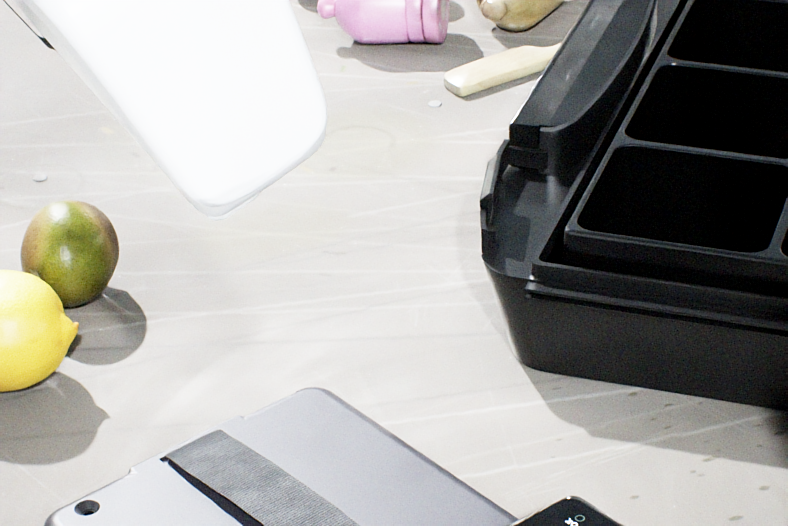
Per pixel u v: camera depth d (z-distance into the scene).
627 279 0.824
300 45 0.448
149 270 0.945
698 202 0.898
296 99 0.453
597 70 0.961
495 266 0.848
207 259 0.952
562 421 0.830
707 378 0.832
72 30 0.426
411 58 1.125
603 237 0.830
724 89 0.959
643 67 0.988
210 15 0.435
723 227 0.899
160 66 0.435
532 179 0.909
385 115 1.067
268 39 0.443
